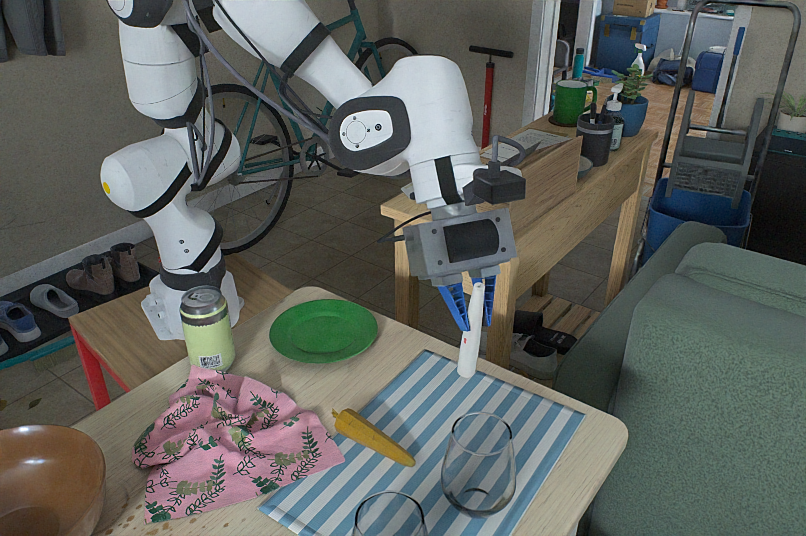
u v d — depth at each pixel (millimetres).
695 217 2471
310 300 1152
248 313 1374
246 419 875
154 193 1117
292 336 1053
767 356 987
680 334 1052
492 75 3332
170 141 1145
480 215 816
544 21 3142
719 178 2247
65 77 2435
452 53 3510
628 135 1679
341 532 745
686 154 2412
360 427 848
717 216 2435
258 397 925
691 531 1192
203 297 943
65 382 2093
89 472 778
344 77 937
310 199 3262
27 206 2466
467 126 808
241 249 2789
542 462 833
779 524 1078
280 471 821
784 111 2557
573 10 5785
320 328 1073
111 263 2569
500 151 1585
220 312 935
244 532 747
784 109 2553
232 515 767
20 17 2119
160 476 813
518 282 1298
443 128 791
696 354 1048
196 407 896
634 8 5097
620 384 1179
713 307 1061
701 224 1711
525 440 865
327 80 942
